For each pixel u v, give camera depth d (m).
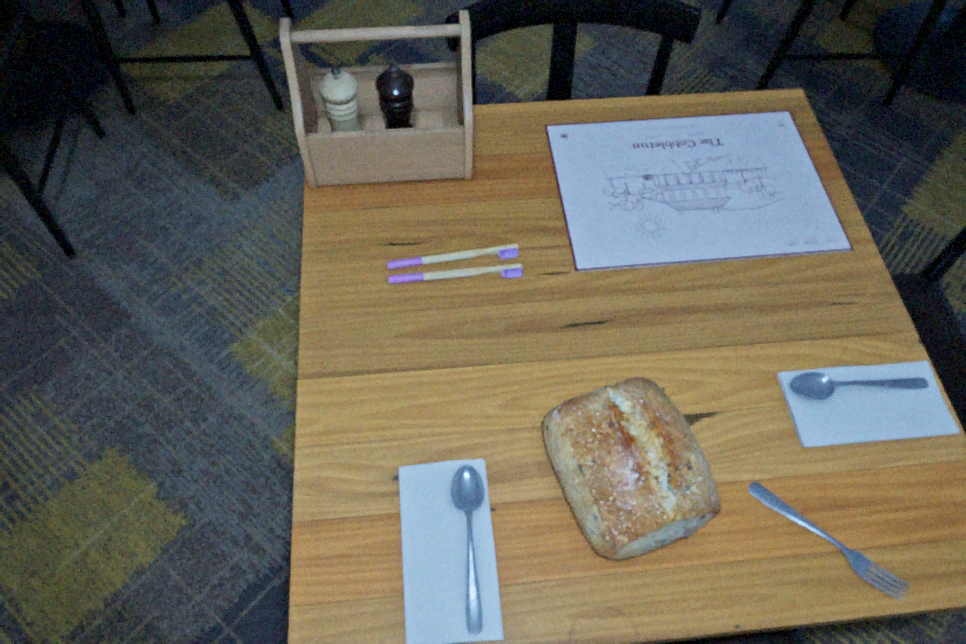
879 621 1.532
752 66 2.431
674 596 0.834
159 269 1.946
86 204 2.054
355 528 0.865
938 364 1.320
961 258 2.035
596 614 0.822
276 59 2.388
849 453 0.930
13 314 1.863
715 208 1.133
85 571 1.542
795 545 0.868
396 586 0.832
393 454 0.914
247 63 2.375
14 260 1.949
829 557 0.862
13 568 1.542
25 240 1.984
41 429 1.704
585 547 0.860
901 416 0.955
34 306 1.877
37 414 1.723
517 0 1.406
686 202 1.138
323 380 0.965
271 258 1.974
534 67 2.400
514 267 1.055
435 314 1.022
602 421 0.841
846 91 2.379
